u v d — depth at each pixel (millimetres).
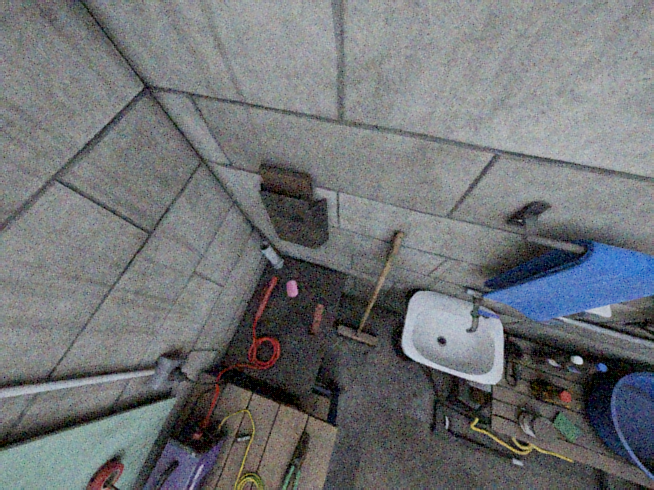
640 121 282
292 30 310
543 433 971
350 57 319
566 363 1004
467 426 1512
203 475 757
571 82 270
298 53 333
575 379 1129
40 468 450
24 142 346
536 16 233
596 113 288
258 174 650
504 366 1164
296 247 1144
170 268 667
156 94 499
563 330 1004
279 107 428
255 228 1081
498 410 1091
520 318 1039
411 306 1055
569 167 360
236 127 512
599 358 1209
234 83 412
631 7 211
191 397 915
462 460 1439
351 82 349
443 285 978
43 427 467
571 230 474
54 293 427
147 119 500
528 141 344
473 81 299
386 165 474
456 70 294
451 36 267
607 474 1355
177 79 444
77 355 493
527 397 1107
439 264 810
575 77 265
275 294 1205
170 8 334
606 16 220
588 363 994
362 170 509
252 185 725
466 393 1537
